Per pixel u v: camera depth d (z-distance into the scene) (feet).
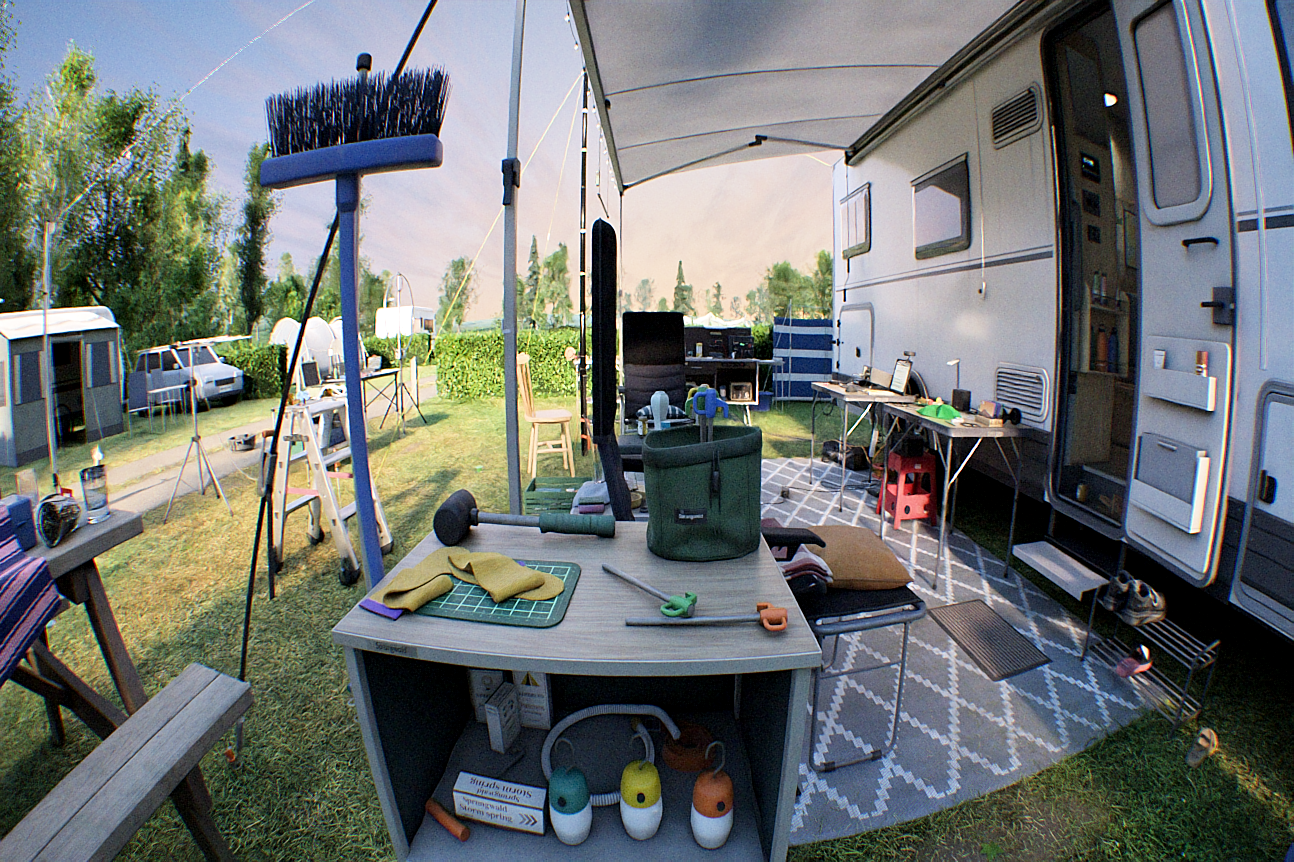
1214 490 3.091
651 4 6.294
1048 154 6.314
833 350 18.389
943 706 4.955
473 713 2.990
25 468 10.574
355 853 3.073
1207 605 5.055
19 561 1.152
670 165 14.296
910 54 8.427
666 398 11.112
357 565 7.637
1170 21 2.886
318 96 1.533
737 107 10.667
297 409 7.210
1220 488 3.022
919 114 10.715
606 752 2.775
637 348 13.858
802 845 3.579
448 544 2.551
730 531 2.478
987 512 10.724
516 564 2.296
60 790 0.936
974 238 8.983
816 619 4.297
